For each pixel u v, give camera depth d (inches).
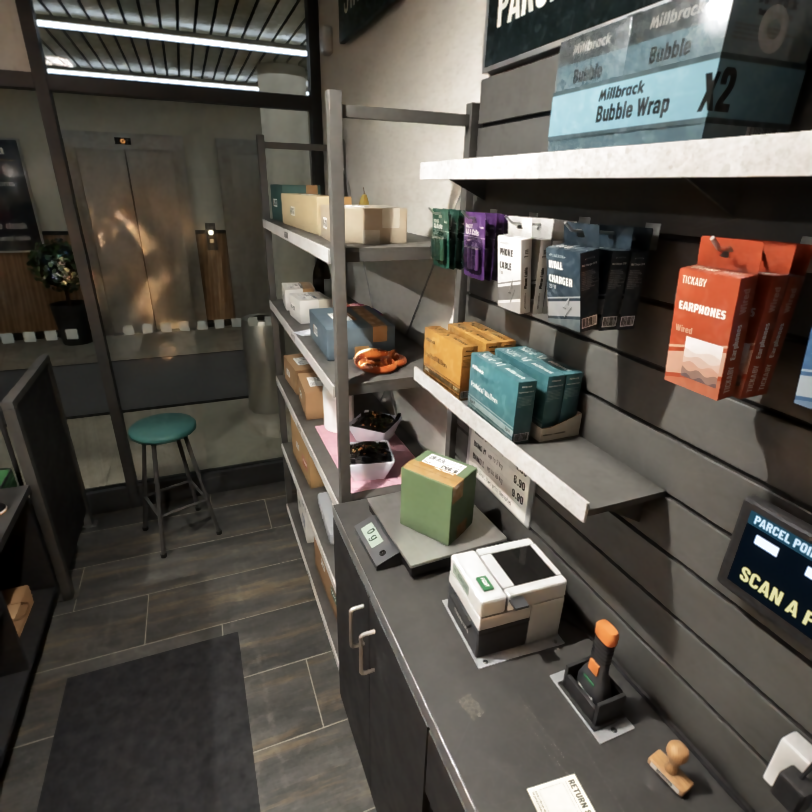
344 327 50.89
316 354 64.19
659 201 30.78
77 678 76.50
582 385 39.27
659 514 33.90
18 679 71.08
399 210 52.55
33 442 83.27
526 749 33.40
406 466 49.55
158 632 84.69
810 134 17.31
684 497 31.88
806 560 23.94
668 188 30.09
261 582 95.83
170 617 87.66
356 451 64.39
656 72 23.33
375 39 70.64
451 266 46.92
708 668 31.87
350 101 83.85
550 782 31.51
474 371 42.72
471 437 57.01
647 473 34.40
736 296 20.71
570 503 31.98
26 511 81.13
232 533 109.05
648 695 37.19
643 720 35.42
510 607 38.55
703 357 22.86
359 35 76.14
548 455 37.12
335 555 60.37
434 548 48.69
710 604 31.13
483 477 55.61
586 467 35.63
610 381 36.47
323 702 73.88
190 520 112.92
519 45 40.59
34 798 61.62
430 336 49.53
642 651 37.00
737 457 28.27
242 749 67.38
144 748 67.20
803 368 19.01
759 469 27.20
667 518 33.33
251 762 65.97
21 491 78.99
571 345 39.85
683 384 24.25
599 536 39.71
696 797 30.97
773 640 27.71
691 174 21.53
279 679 77.15
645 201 31.71
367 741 57.00
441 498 47.49
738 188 26.16
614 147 25.13
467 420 43.57
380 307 83.30
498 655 39.95
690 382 23.85
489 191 47.71
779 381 25.65
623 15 31.14
